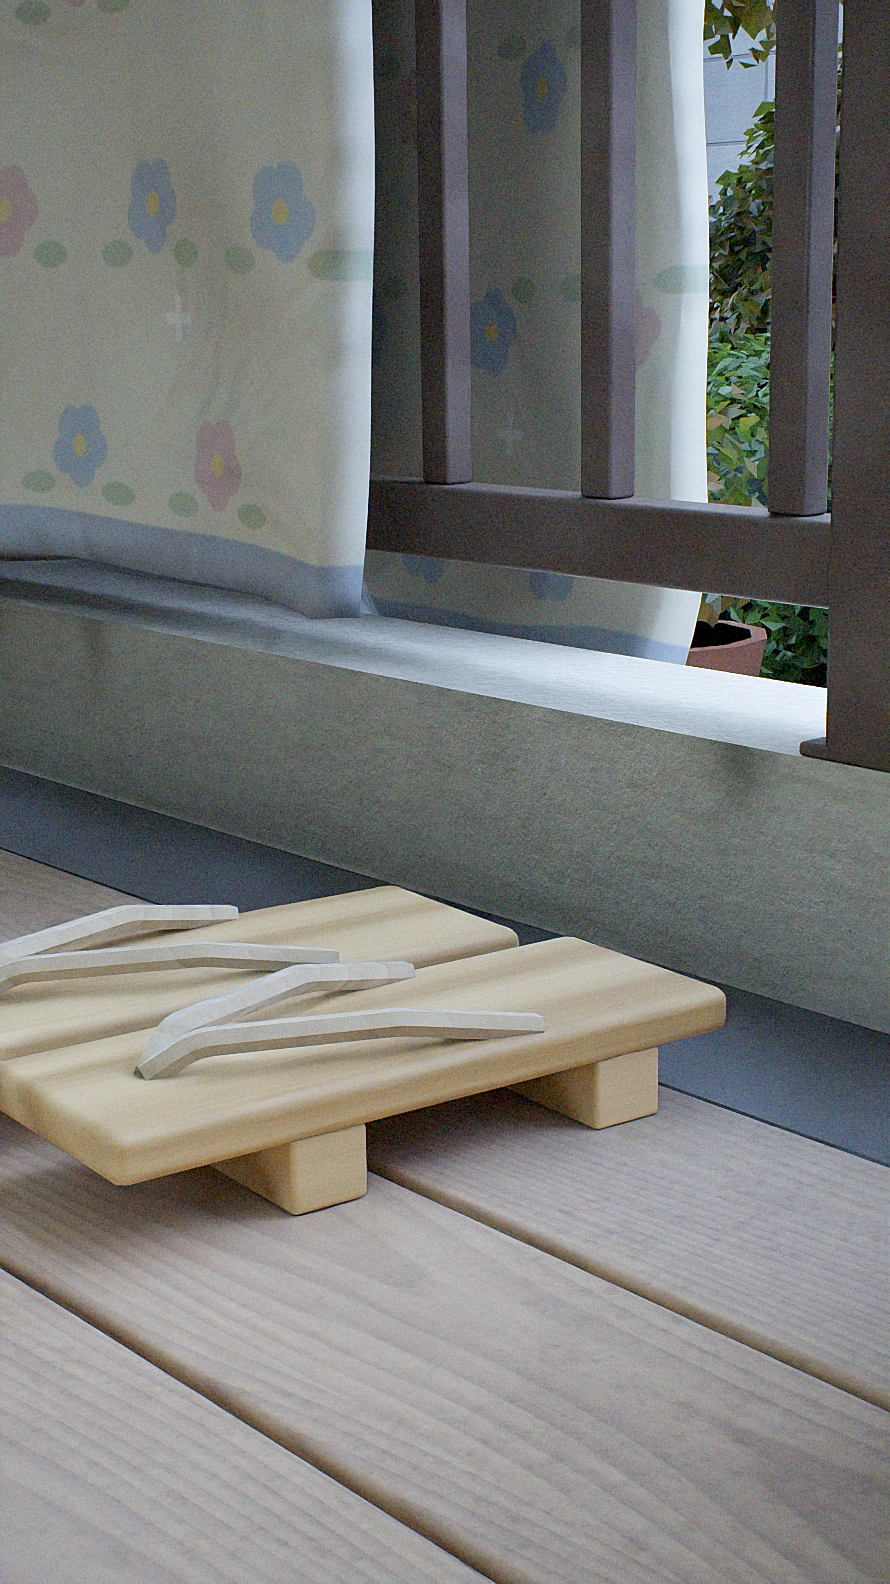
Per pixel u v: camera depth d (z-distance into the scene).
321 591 1.047
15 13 1.146
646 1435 0.580
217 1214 0.720
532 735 1.012
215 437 1.097
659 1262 0.680
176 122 1.084
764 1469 0.563
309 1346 0.631
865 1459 0.567
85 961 0.807
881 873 0.870
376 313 1.304
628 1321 0.643
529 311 1.195
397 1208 0.723
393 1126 0.792
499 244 1.211
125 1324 0.647
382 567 1.328
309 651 1.162
